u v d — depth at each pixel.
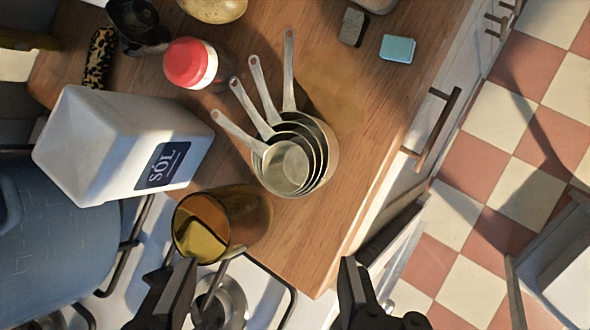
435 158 1.101
